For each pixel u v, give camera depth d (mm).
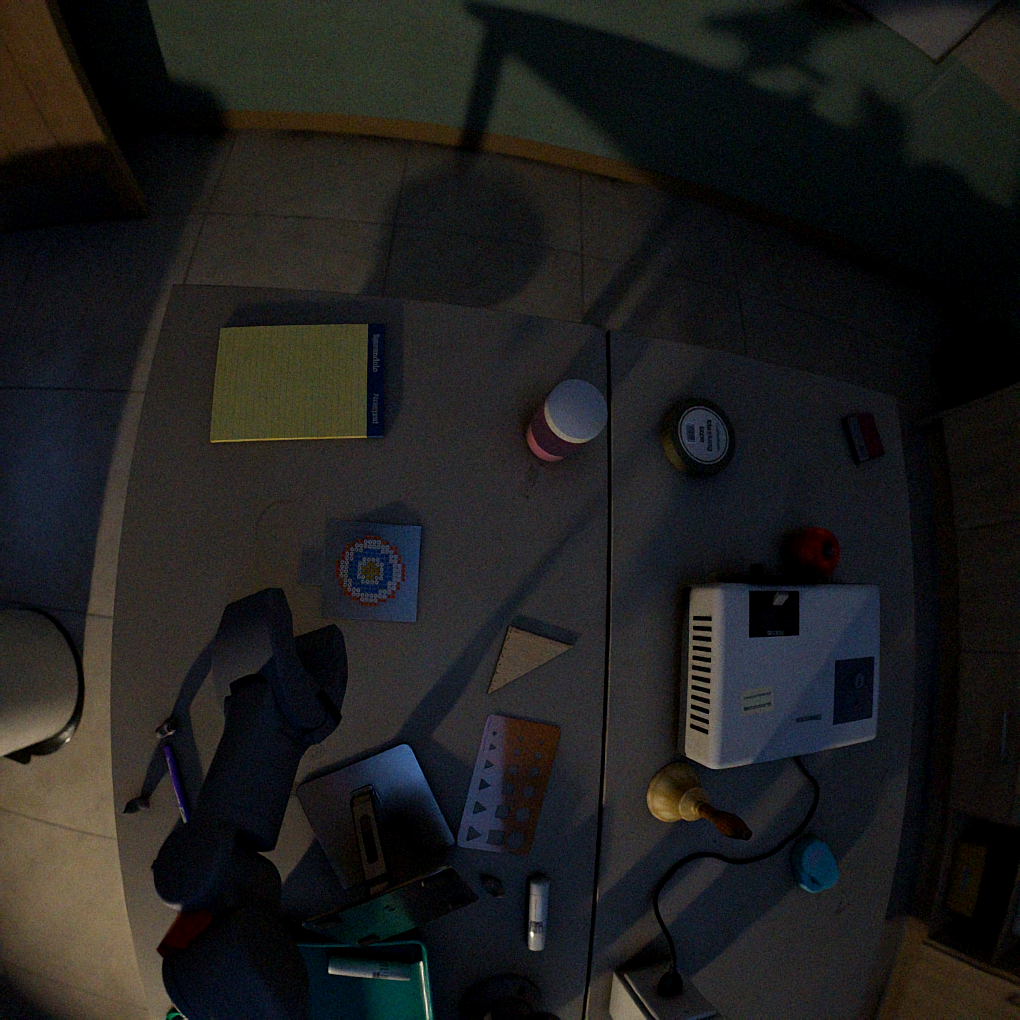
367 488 606
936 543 1767
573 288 1571
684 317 1651
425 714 578
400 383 635
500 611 617
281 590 426
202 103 1280
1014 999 814
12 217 1104
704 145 1502
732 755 550
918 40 887
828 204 1672
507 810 578
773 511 730
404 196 1498
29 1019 748
